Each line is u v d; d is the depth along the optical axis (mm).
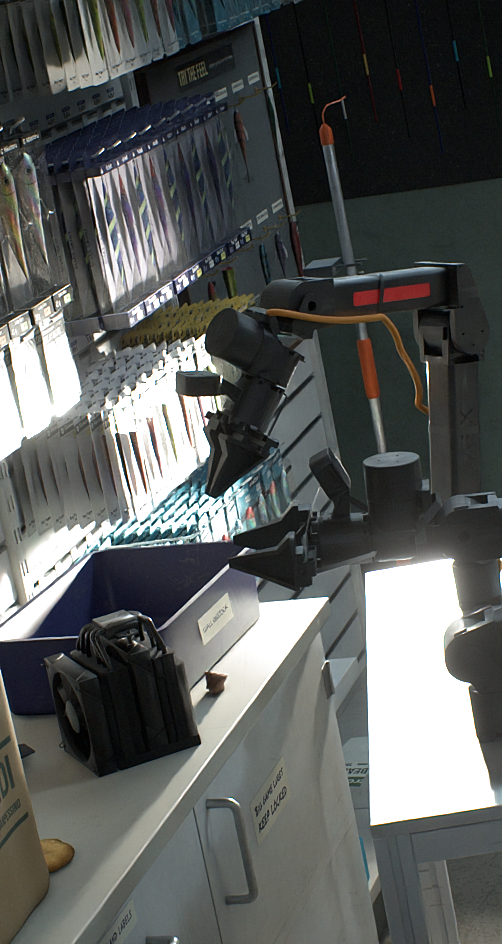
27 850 2510
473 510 2596
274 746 3148
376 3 5754
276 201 4854
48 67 3518
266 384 2898
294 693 3251
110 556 3405
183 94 4376
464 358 3089
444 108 5786
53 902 2522
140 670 2853
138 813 2722
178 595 3383
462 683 2865
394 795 2571
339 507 2631
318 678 3361
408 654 3001
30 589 3522
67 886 2557
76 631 3330
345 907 3373
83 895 2526
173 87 4328
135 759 2867
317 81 5851
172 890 2747
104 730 2846
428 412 3107
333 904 3321
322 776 3333
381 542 2612
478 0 5684
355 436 6103
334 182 4974
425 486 2618
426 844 2509
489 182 5815
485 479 6043
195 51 4465
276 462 4194
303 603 3366
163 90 4275
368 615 3179
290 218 4851
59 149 3635
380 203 5904
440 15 5721
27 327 3153
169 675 2875
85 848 2650
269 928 3055
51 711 3097
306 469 4931
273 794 3122
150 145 3684
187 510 3862
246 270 4624
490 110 5757
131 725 2860
